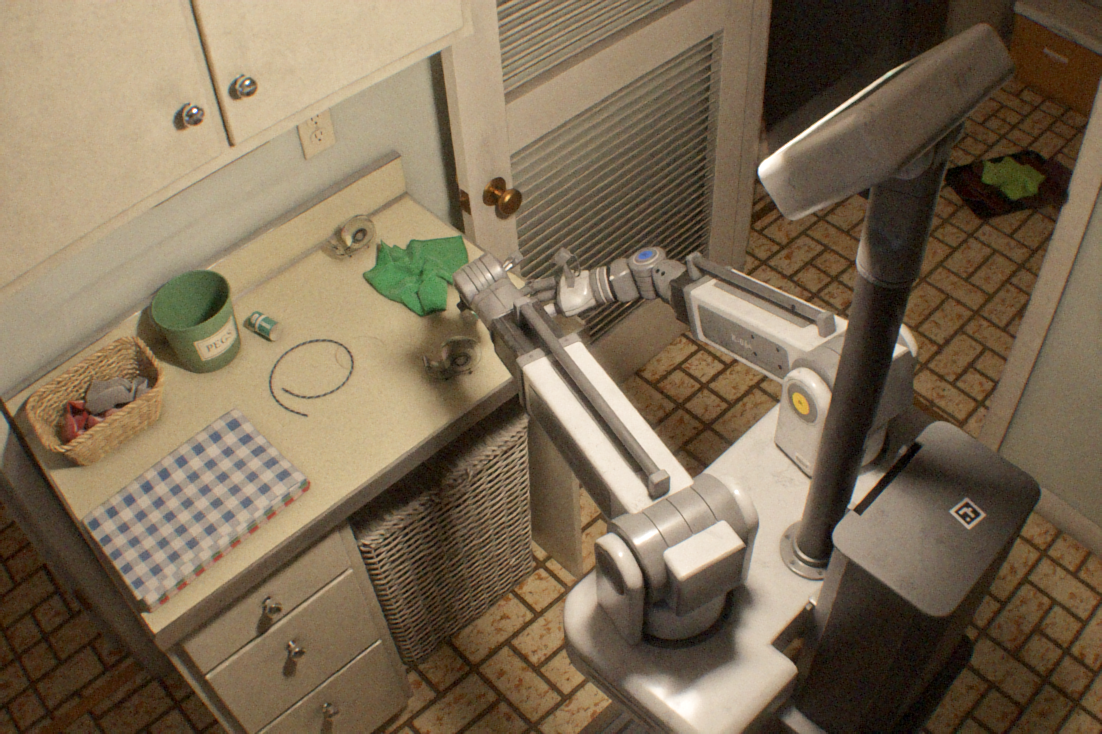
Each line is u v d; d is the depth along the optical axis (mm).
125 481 1643
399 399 1741
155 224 1720
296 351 1824
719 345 1509
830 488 1159
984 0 3663
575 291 1684
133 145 1251
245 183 1817
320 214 1963
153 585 1476
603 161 2313
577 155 2231
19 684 2345
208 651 1606
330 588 1761
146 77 1210
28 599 2517
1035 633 2357
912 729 1299
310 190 1939
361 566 1823
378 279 1906
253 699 1773
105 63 1154
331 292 1919
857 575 1050
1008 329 3029
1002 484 1090
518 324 1351
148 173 1292
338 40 1398
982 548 1038
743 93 2592
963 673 2306
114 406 1697
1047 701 2233
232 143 1375
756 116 2782
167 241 1759
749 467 1392
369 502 1992
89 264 1659
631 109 2510
